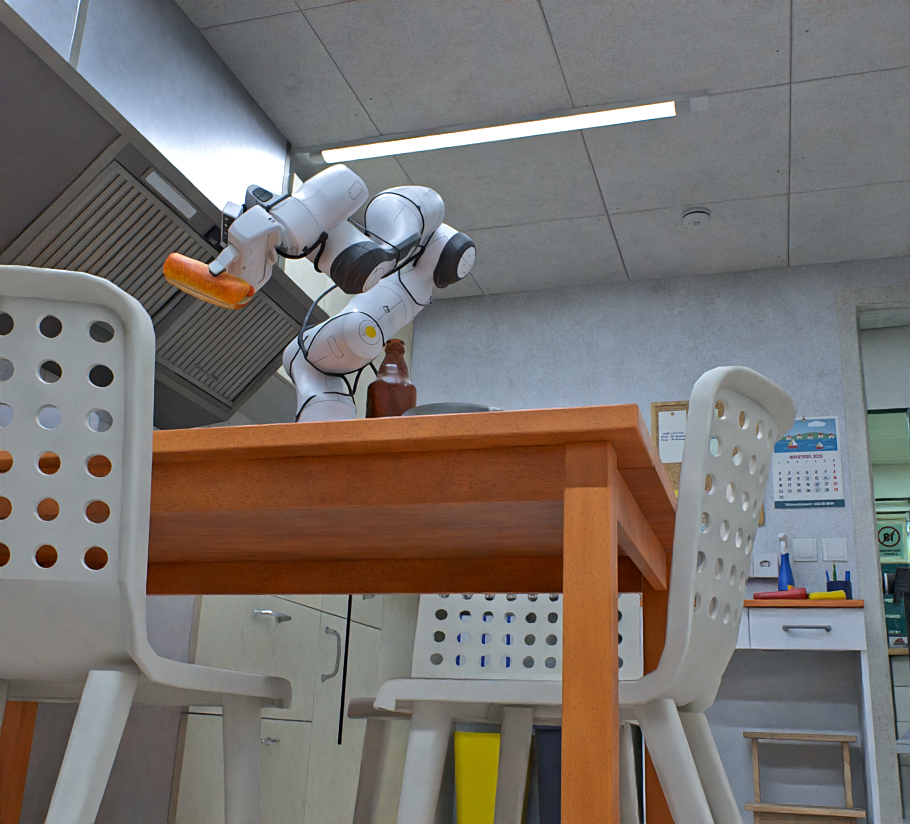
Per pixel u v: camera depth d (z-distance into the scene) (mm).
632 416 1076
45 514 1314
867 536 3573
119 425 1087
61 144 2036
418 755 1212
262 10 2682
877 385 5742
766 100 2964
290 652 2535
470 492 1151
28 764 2157
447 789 3662
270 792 2403
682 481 1201
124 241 2316
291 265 3237
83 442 1078
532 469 1138
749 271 4008
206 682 1151
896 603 4603
